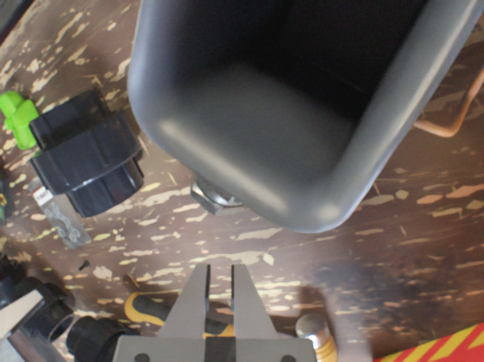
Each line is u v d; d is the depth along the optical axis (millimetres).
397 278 374
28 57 486
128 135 404
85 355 624
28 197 659
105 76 434
